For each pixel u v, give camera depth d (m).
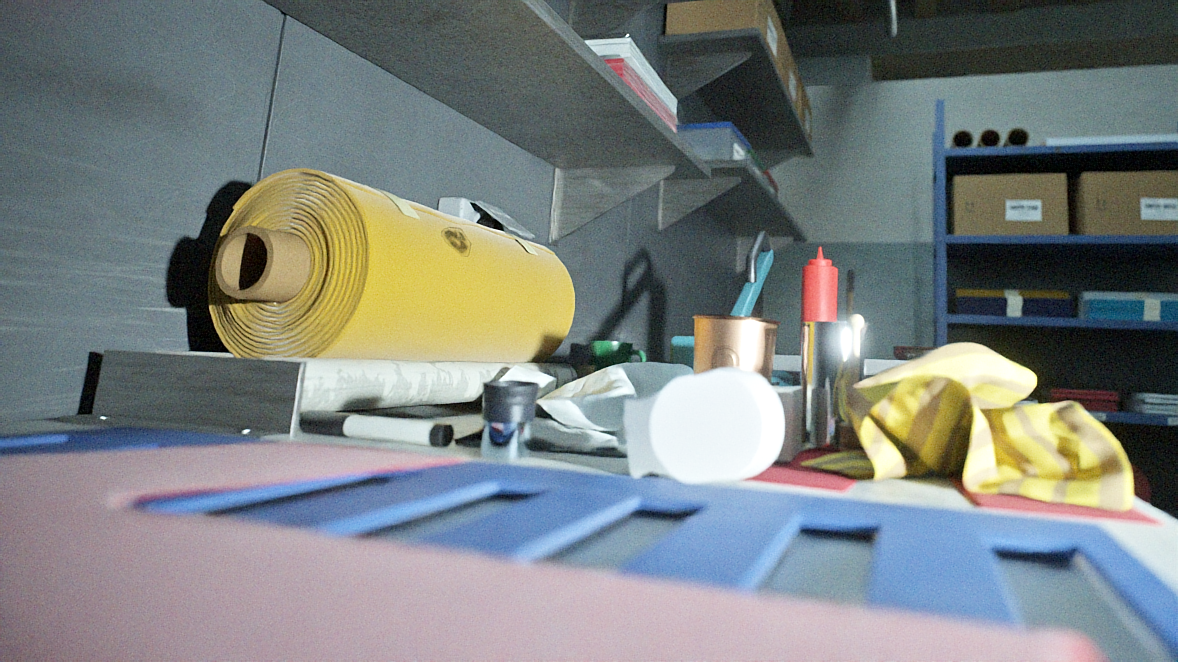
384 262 0.618
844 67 4.511
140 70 0.632
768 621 0.166
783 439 0.510
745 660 0.142
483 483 0.330
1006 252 2.829
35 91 0.557
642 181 1.317
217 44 0.702
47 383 0.564
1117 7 4.141
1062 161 2.738
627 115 1.047
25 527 0.214
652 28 1.874
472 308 0.745
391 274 0.625
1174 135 2.689
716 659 0.142
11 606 0.153
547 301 0.892
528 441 0.478
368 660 0.134
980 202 2.715
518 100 1.008
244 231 0.592
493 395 0.470
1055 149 2.637
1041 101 3.062
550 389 0.843
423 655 0.138
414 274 0.653
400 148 0.951
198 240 0.683
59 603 0.156
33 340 0.556
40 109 0.560
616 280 1.642
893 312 3.075
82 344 0.588
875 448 0.432
